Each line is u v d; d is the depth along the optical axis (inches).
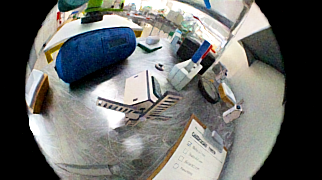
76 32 6.77
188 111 7.67
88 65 4.30
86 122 3.79
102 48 4.58
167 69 10.54
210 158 4.85
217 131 7.48
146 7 117.40
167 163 4.00
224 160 4.82
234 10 141.66
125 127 4.82
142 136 4.87
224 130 8.06
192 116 7.32
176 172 3.62
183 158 4.49
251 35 5.55
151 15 129.38
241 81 16.27
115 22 13.53
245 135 5.53
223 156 5.20
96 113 4.47
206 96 9.70
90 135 3.46
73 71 3.47
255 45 6.50
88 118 4.01
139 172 3.20
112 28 4.85
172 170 3.69
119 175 2.61
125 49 6.39
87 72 4.73
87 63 4.13
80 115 3.80
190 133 6.06
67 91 4.00
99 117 4.43
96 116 4.36
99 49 4.42
